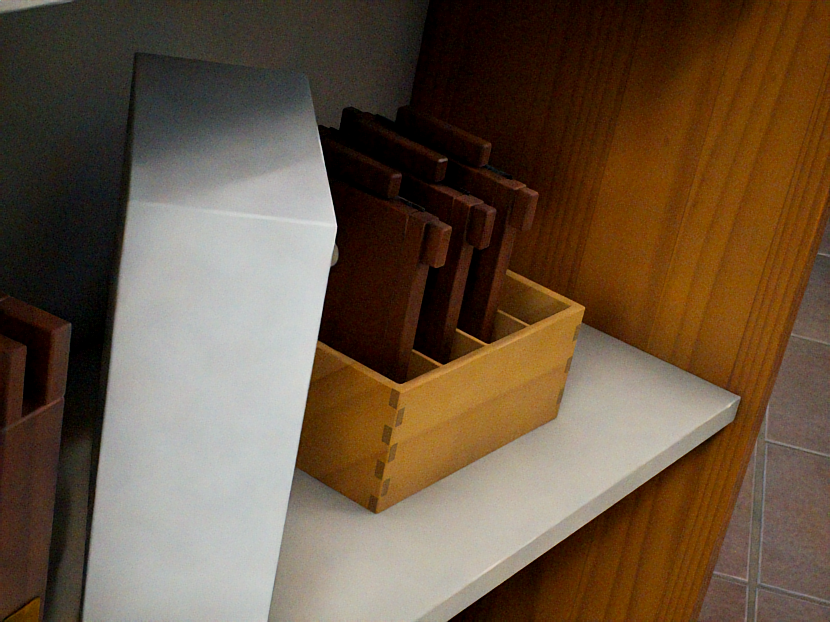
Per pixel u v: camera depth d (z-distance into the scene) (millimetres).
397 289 869
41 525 676
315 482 913
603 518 1183
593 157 1100
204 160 698
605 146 1093
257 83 788
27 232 917
